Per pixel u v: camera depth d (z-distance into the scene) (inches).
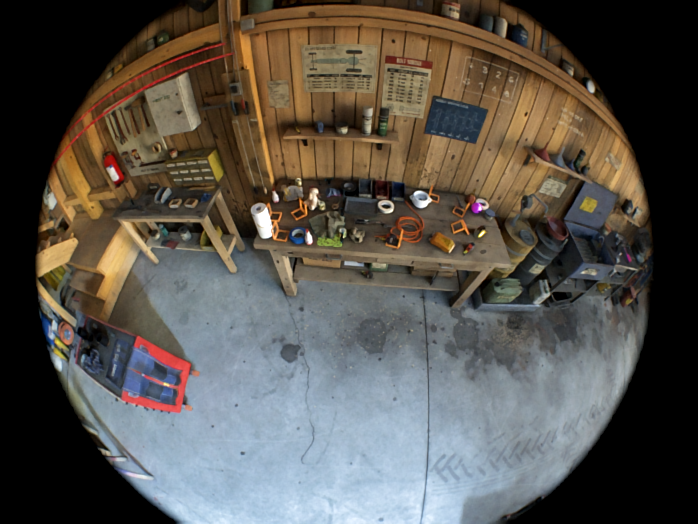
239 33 37.33
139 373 45.37
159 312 85.90
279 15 34.66
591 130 44.78
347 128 61.26
